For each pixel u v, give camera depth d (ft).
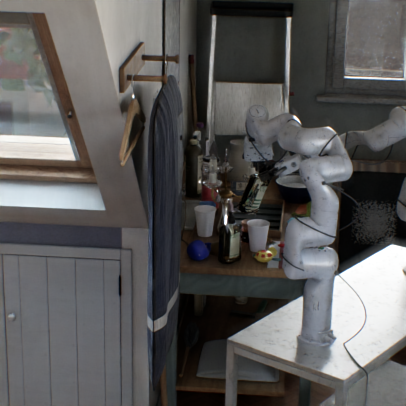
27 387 13.923
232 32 17.827
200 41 17.926
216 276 13.636
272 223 14.873
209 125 17.741
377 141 12.679
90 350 13.664
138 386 13.801
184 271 13.477
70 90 10.351
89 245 13.235
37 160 12.730
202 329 15.763
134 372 13.741
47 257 13.305
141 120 11.287
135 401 13.876
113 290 13.364
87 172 12.797
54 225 13.193
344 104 18.040
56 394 13.916
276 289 13.616
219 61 18.004
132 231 13.118
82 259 13.269
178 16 14.888
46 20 10.158
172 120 11.308
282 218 14.887
